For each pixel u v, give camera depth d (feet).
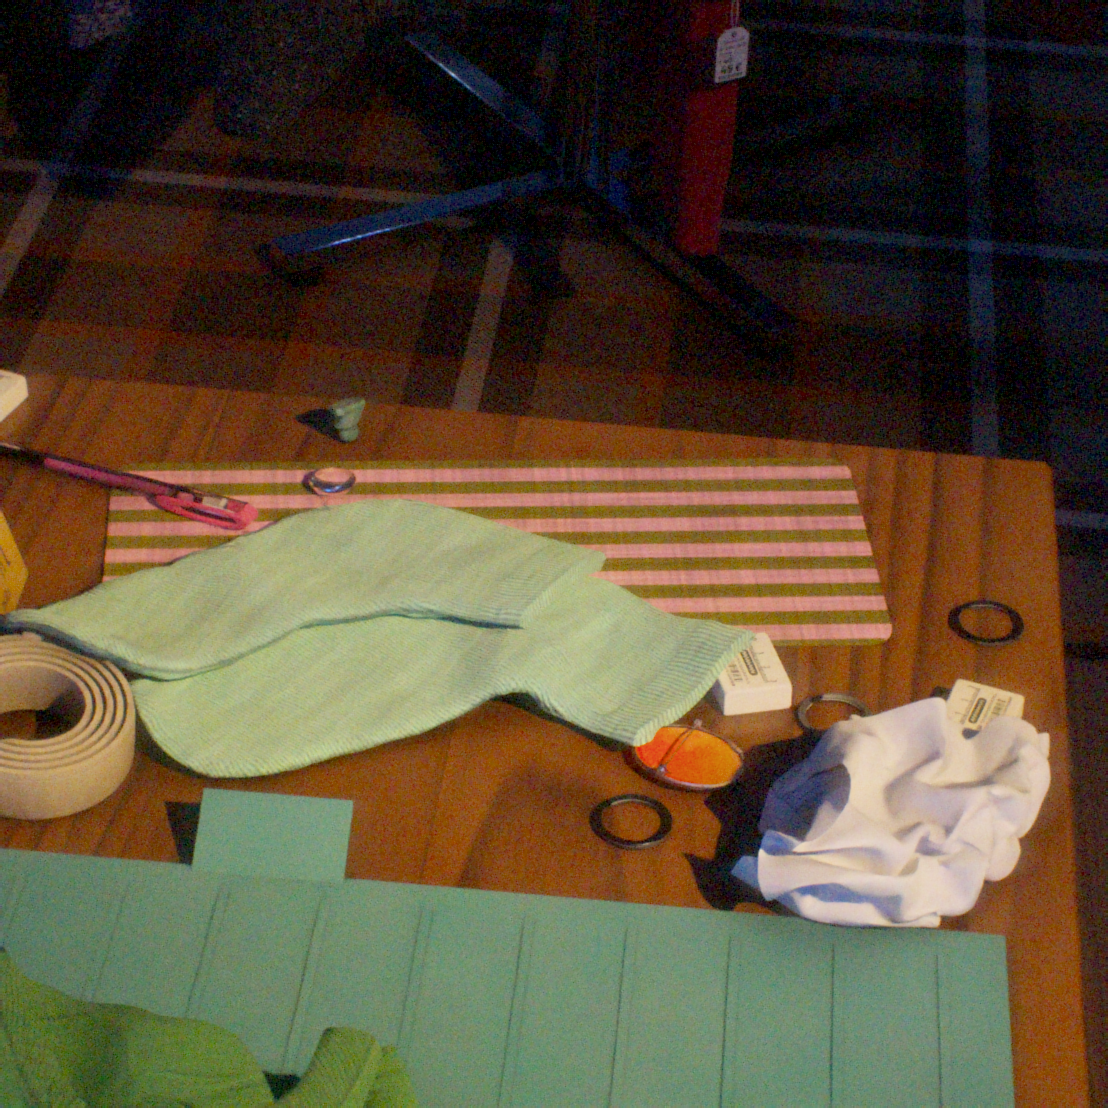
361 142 10.802
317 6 8.691
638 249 10.238
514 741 4.096
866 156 10.859
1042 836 3.974
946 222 10.476
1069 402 9.536
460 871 3.874
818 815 3.749
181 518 4.493
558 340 9.729
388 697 4.121
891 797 3.890
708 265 9.889
